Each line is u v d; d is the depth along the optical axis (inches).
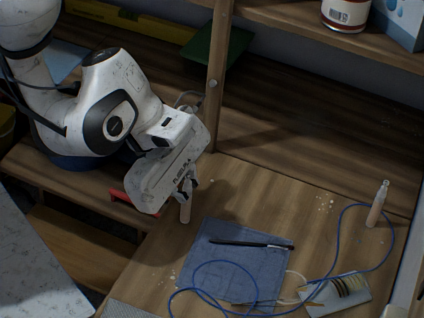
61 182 71.03
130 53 65.31
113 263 76.30
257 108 60.72
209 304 44.89
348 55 62.85
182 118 42.64
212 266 47.26
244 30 65.16
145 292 45.13
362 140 59.05
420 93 62.06
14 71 39.56
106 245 78.13
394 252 49.58
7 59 38.93
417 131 60.50
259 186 53.54
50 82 41.71
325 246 49.52
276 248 48.66
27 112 41.23
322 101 62.38
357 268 48.19
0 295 46.11
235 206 51.74
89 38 66.70
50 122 39.98
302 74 65.24
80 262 75.91
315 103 62.05
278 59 66.56
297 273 47.46
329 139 58.49
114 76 40.29
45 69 41.18
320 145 57.80
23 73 39.78
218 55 48.94
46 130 41.10
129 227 92.60
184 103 60.32
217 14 46.63
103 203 69.42
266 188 53.44
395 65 44.18
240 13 46.74
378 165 56.59
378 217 52.13
